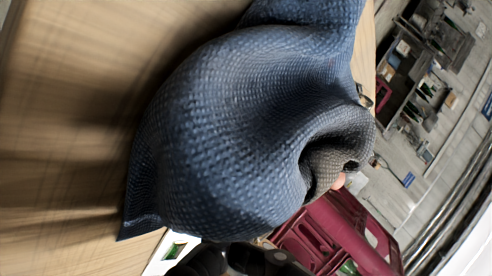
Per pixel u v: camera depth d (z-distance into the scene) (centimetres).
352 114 14.1
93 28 6.8
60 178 8.9
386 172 442.5
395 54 442.1
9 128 6.0
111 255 15.7
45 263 10.5
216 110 9.5
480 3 368.2
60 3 5.4
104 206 12.3
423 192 414.0
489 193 337.9
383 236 94.8
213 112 9.3
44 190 8.5
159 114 9.0
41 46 5.7
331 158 13.9
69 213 10.4
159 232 19.2
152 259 20.8
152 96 10.6
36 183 8.0
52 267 11.2
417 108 402.3
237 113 10.5
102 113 9.0
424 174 411.0
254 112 11.3
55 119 7.4
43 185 8.3
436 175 406.1
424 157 379.9
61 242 10.9
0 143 5.8
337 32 10.1
